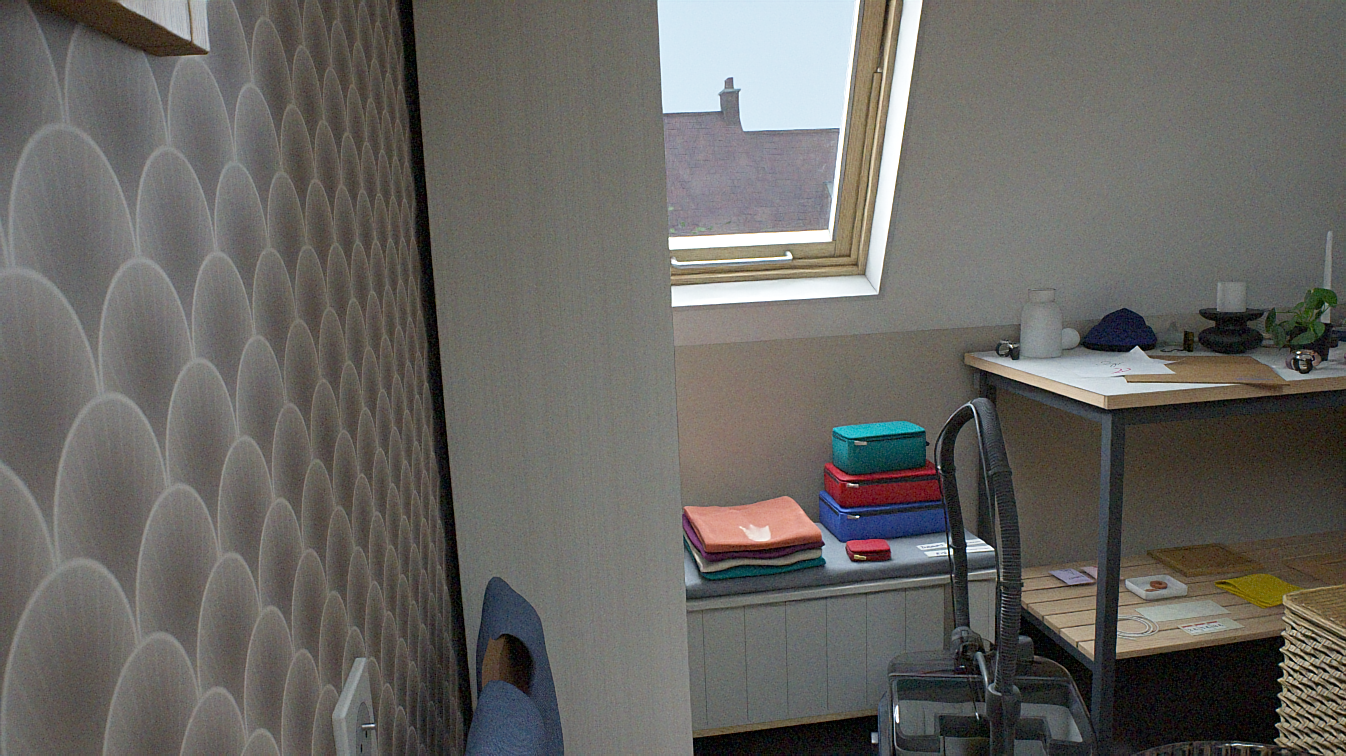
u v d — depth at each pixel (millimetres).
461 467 1209
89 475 294
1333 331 2676
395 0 1091
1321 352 2238
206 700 377
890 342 2642
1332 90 2416
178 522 364
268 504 483
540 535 1237
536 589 1247
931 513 2409
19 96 265
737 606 2214
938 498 2409
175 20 337
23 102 267
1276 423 2864
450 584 1258
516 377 1201
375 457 790
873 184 2498
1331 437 2902
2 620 240
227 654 406
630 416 1230
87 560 289
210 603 391
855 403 2655
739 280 2601
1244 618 2292
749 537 2226
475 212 1164
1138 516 2841
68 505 280
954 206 2446
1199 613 2331
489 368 1195
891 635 2283
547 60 1149
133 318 336
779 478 2656
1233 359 2308
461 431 1202
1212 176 2511
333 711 582
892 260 2509
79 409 291
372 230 849
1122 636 2247
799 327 2584
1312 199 2602
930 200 2426
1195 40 2283
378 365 835
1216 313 2394
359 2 848
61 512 275
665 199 1194
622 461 1238
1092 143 2402
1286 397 2090
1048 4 2180
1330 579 2473
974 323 2666
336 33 736
